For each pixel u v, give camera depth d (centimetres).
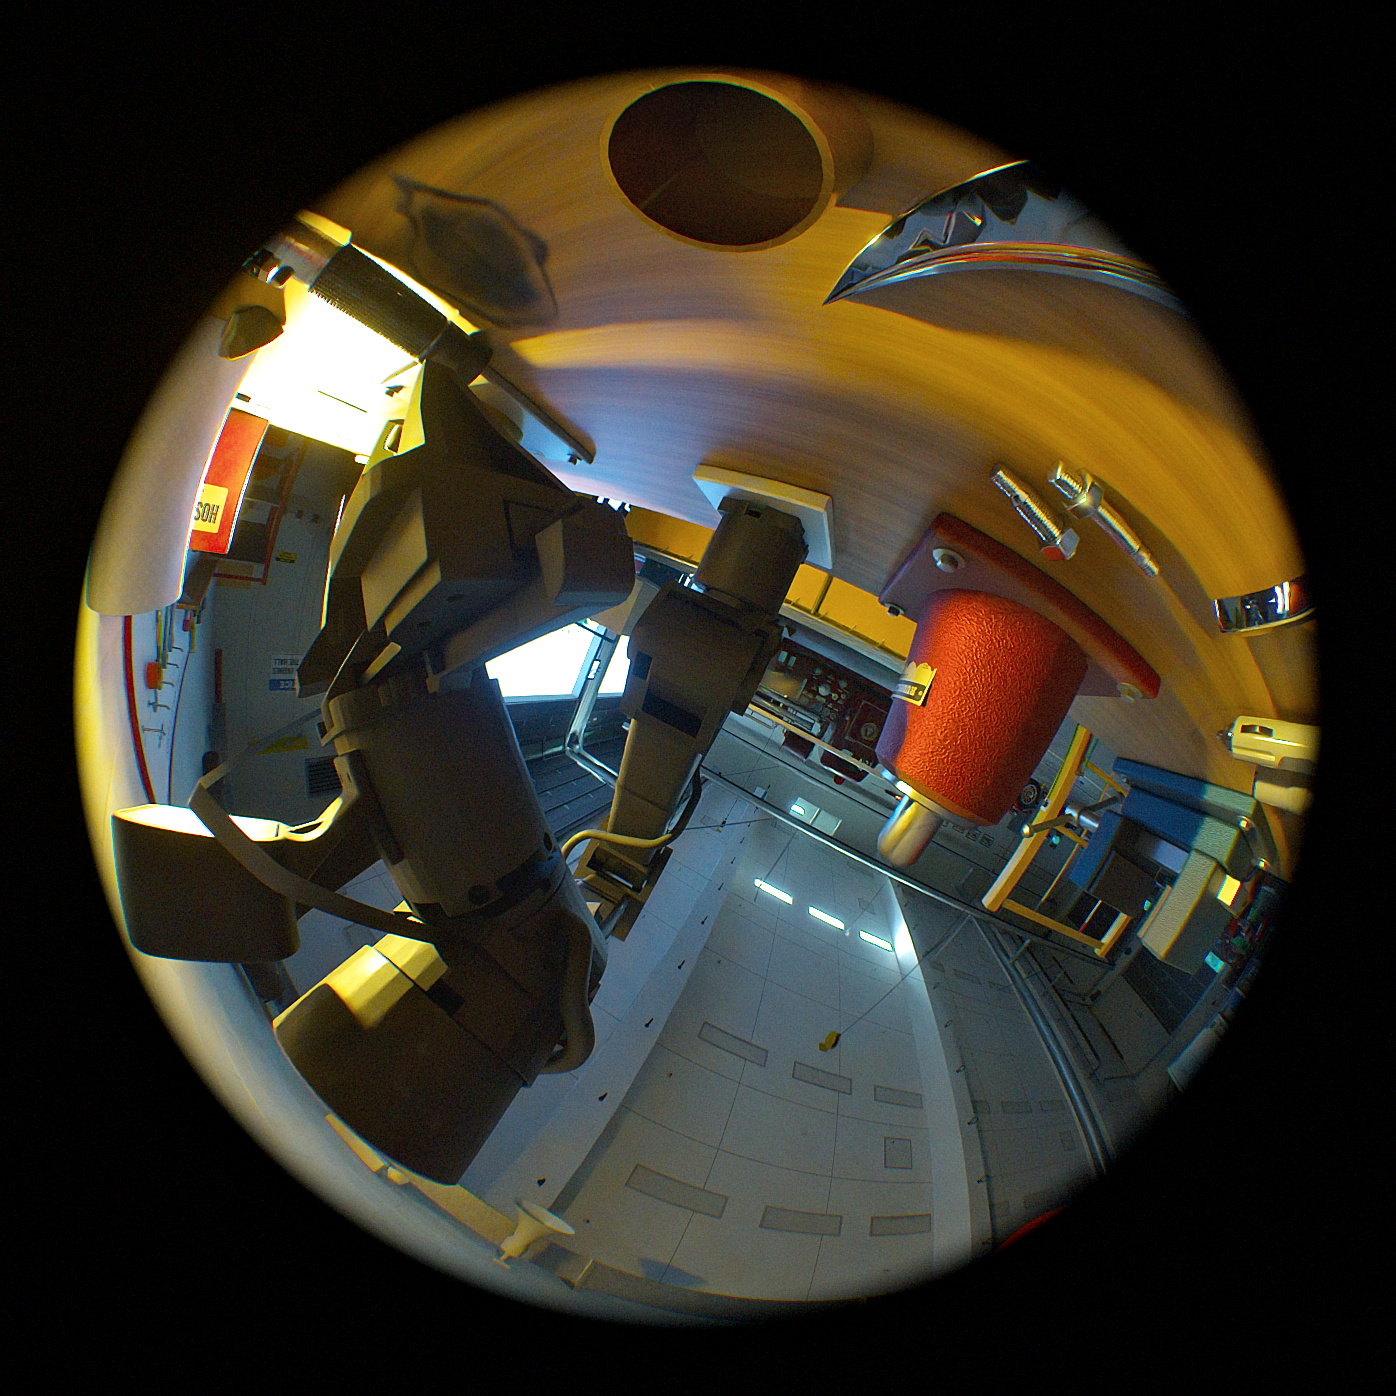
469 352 9.5
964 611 14.3
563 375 12.8
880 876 1150.3
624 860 32.3
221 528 21.8
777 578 19.9
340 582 8.8
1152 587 5.3
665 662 18.7
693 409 13.3
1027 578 10.4
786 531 18.8
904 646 121.1
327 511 250.1
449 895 6.7
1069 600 9.7
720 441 15.5
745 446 15.0
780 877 968.0
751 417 12.4
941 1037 393.2
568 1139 154.4
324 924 241.0
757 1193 143.7
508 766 8.8
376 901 335.2
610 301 7.2
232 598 164.6
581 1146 151.2
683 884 769.2
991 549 10.9
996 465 7.3
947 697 14.6
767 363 8.7
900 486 12.0
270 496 109.0
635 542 152.1
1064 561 8.7
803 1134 240.7
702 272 5.4
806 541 21.2
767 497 17.6
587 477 29.8
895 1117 260.3
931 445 8.7
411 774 6.5
